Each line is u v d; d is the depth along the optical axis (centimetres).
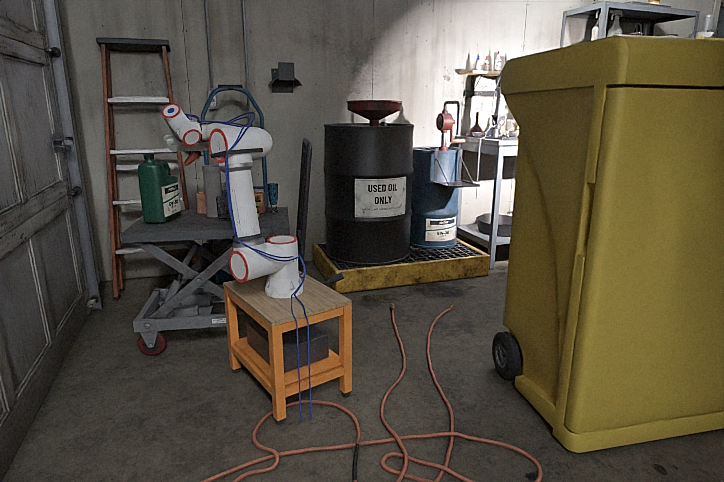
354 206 286.4
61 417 172.9
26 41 195.6
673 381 155.1
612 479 144.9
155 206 209.4
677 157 133.5
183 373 202.7
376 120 286.5
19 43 187.6
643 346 148.6
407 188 295.9
